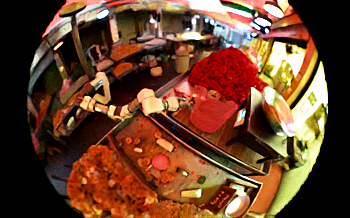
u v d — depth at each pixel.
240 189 0.294
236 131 0.516
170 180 0.406
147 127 0.677
